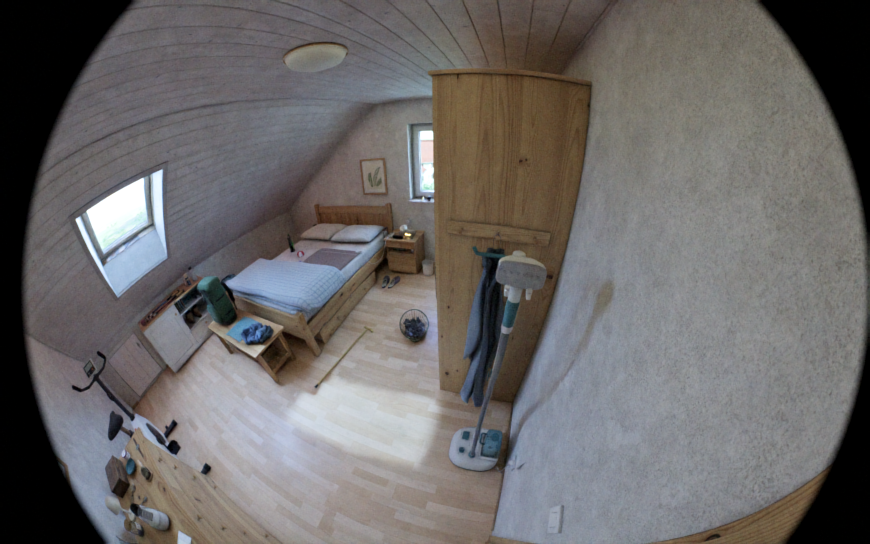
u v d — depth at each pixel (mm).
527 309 1280
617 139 483
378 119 2639
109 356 800
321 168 3229
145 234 1098
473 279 1261
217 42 263
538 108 727
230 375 1866
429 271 3418
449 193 1032
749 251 125
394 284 3282
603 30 375
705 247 208
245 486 1029
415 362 2228
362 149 2934
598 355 545
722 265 174
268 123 1433
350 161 3075
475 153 901
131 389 1050
